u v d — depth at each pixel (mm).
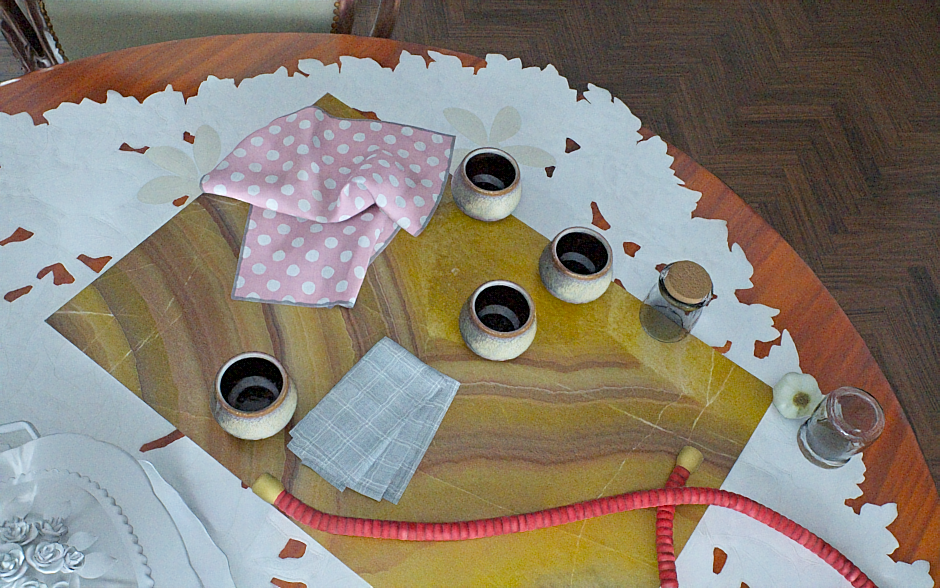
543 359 944
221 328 915
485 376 925
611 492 877
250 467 844
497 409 908
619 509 846
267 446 856
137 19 1181
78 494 641
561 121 1126
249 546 808
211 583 776
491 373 928
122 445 841
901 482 927
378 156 1022
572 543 846
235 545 807
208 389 879
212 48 1115
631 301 997
